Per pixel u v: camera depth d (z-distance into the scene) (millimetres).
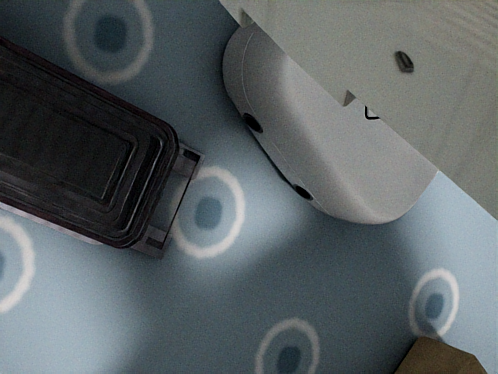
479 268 237
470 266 235
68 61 163
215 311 190
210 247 187
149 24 171
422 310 227
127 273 176
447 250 229
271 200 194
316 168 176
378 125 180
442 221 226
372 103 59
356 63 58
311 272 203
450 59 51
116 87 169
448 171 57
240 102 176
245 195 190
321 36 59
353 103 175
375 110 60
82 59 164
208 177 184
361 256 212
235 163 187
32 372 168
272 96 168
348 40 57
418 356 221
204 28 178
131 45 169
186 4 175
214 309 189
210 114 182
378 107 59
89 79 165
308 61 62
